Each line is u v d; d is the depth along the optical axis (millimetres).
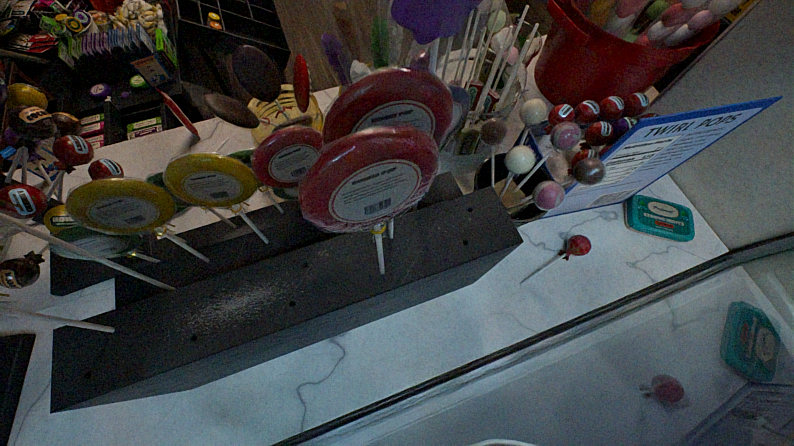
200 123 542
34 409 370
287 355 400
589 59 471
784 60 359
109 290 427
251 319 245
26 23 1204
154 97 1139
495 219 284
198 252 313
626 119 393
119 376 227
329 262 264
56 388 223
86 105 1119
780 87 369
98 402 244
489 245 274
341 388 387
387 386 389
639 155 342
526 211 449
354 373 394
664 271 455
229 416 373
